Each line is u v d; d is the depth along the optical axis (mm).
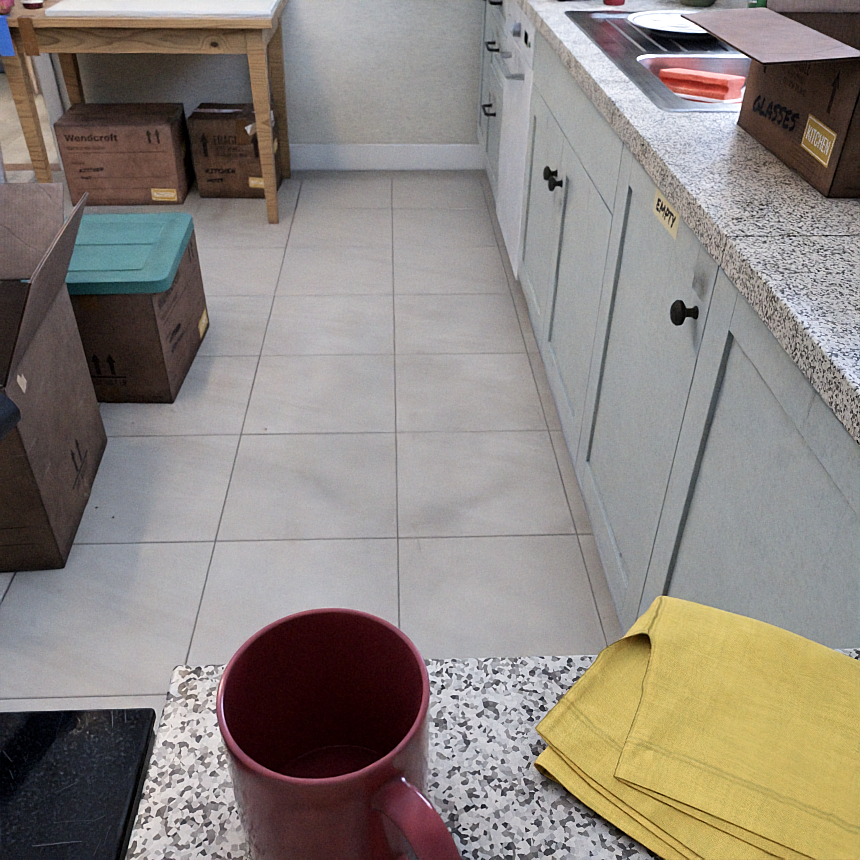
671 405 1187
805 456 818
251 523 1885
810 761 391
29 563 1746
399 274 2960
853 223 967
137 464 2056
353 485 2000
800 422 811
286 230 3275
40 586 1722
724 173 1106
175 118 3390
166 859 360
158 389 2246
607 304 1533
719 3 2245
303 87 3651
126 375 2217
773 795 378
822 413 769
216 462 2066
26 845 369
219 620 1653
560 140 1934
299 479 2016
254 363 2453
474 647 1606
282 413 2243
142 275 2087
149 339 2155
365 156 3823
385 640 347
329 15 3488
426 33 3544
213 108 3486
